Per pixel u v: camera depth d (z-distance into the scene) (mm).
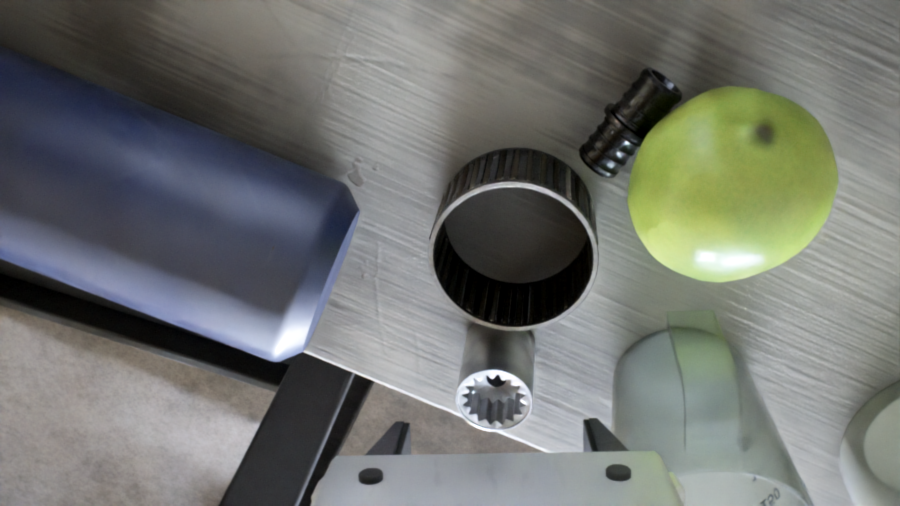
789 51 288
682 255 267
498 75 305
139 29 313
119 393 1486
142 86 324
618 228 330
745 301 339
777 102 256
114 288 285
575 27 293
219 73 318
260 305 278
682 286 339
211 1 304
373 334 370
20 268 1141
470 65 304
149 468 1572
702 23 287
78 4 311
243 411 1471
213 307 281
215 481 1568
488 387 344
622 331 353
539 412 380
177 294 280
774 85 295
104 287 287
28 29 318
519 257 342
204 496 1591
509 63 302
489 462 200
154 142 281
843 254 323
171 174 276
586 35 294
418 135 320
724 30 288
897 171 305
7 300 1118
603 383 368
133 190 272
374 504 180
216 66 317
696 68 295
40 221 273
